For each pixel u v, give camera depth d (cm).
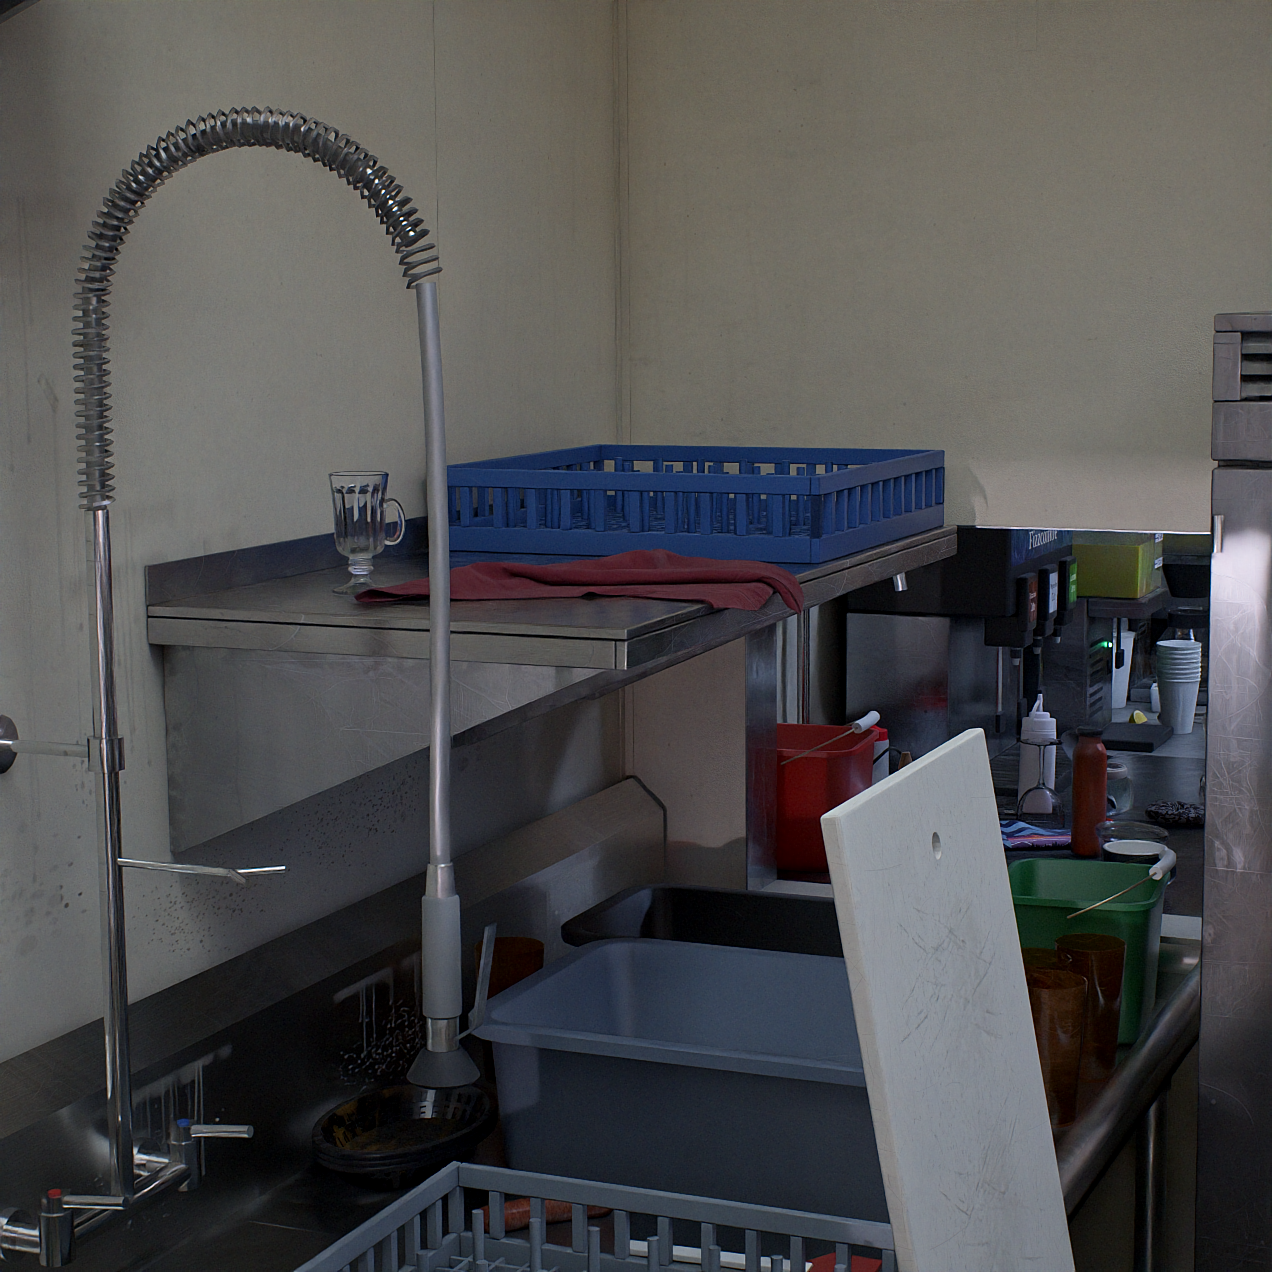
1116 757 478.2
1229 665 269.1
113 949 226.7
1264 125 318.4
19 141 229.7
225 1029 256.1
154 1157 240.6
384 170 206.6
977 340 336.8
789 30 341.6
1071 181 329.0
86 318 218.2
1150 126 324.0
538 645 234.6
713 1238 234.5
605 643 231.8
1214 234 322.6
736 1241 250.2
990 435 337.7
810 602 277.9
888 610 442.7
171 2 251.1
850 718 448.0
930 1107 144.8
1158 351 327.4
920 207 337.5
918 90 335.5
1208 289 323.8
